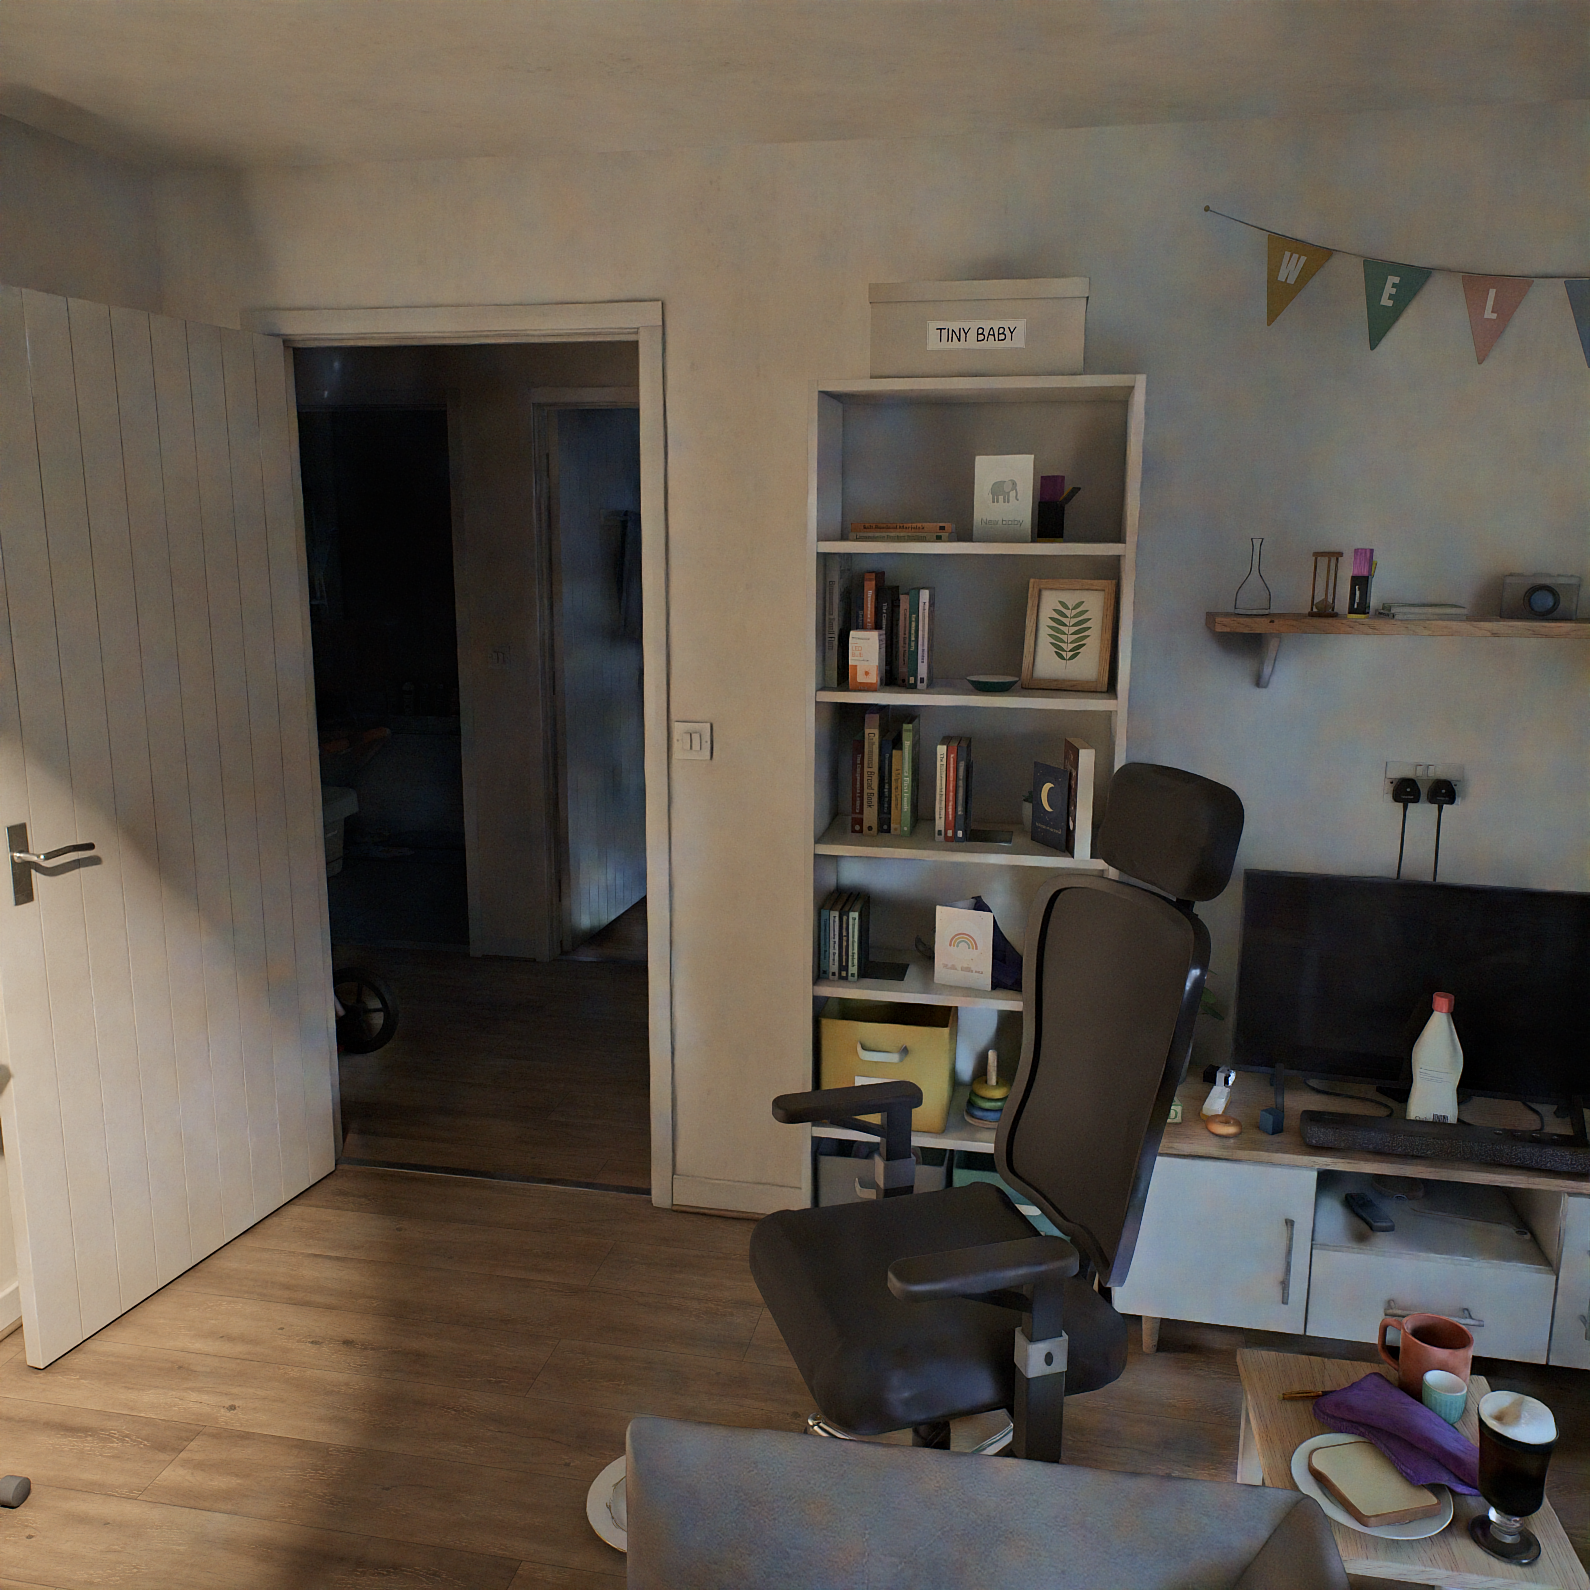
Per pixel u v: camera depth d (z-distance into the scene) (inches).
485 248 115.60
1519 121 98.86
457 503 190.09
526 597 190.65
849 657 104.44
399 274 117.52
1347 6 80.45
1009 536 103.07
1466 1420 66.34
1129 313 106.43
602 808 213.92
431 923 219.29
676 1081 126.70
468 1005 182.52
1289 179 102.48
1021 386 97.05
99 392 102.28
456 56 89.69
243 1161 122.84
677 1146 127.94
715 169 110.63
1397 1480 60.59
